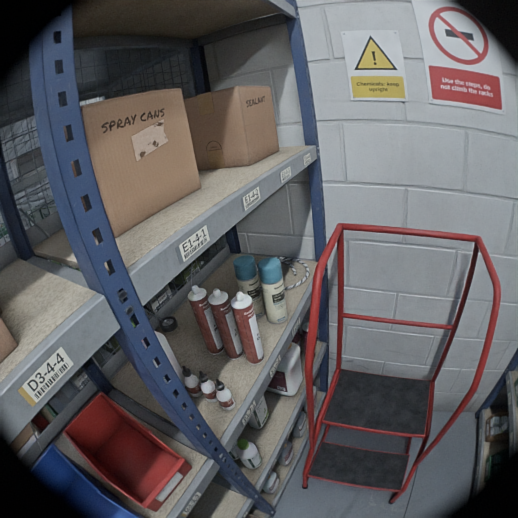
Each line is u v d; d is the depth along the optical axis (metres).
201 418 0.454
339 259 0.999
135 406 0.652
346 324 1.317
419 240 0.962
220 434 0.561
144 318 0.334
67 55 0.175
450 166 0.778
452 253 0.918
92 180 0.247
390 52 0.669
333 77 0.804
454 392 1.229
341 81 0.800
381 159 0.885
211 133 0.720
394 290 1.116
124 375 0.741
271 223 1.211
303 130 0.908
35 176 0.522
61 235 0.521
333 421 1.047
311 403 0.839
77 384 0.752
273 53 0.832
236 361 0.762
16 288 0.329
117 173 0.406
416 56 0.639
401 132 0.805
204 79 0.978
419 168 0.837
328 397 1.164
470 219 0.825
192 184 0.573
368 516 0.899
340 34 0.705
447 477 0.936
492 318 0.523
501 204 0.734
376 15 0.612
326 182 1.022
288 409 1.063
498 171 0.689
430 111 0.719
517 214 0.711
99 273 0.269
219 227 0.470
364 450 1.084
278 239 1.236
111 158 0.389
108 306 0.283
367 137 0.867
